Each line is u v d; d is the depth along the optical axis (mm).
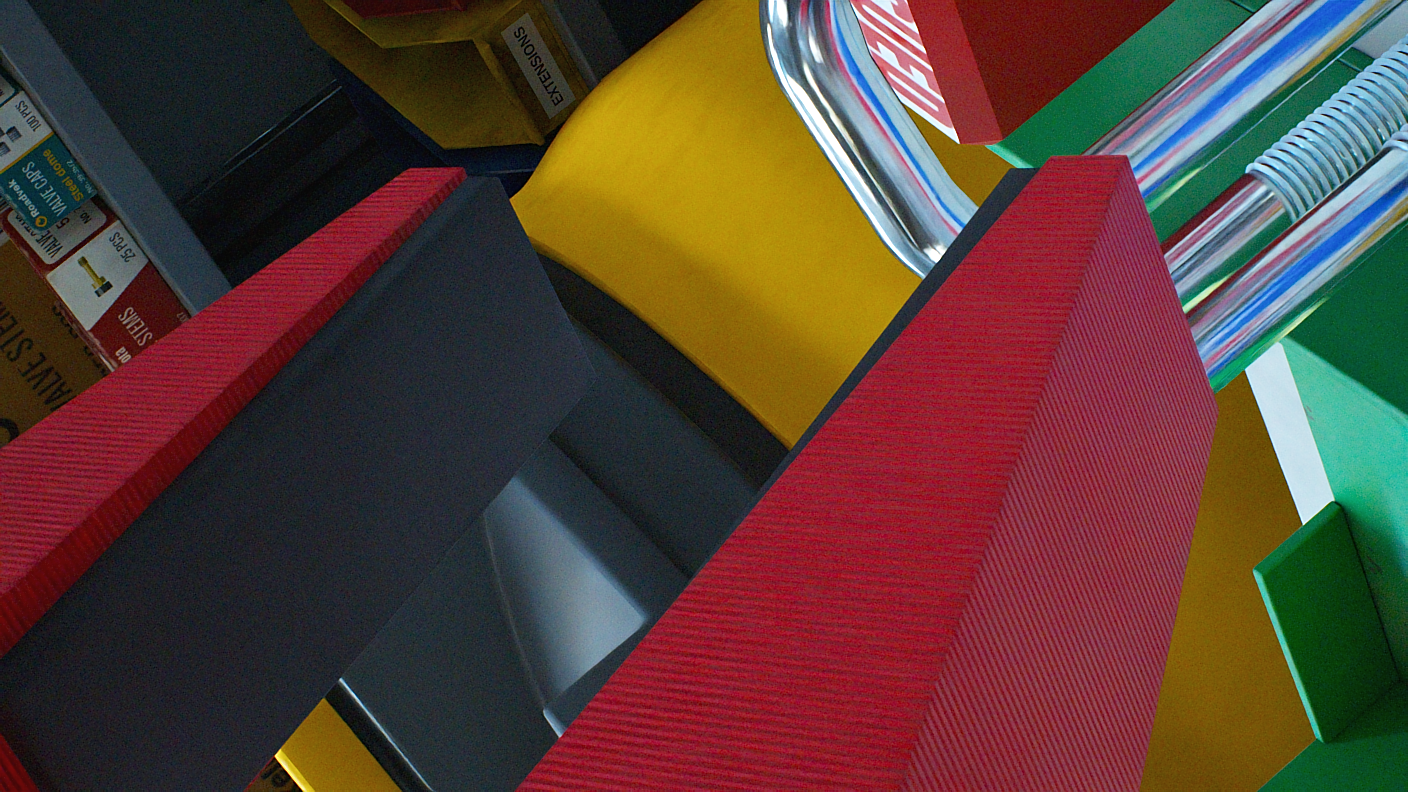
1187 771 1318
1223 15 544
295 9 2252
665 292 1472
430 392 120
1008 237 102
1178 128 345
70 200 1911
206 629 111
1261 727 1315
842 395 99
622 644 1329
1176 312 107
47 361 2240
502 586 1420
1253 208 434
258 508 113
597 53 2048
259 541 113
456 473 121
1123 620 97
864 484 92
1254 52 348
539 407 125
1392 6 354
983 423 92
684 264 1481
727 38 1595
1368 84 440
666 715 85
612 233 1532
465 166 2139
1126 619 97
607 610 1351
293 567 114
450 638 1416
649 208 1529
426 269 119
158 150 2435
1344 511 683
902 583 86
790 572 89
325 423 115
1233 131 348
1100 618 95
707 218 1490
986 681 85
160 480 111
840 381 1398
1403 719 723
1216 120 346
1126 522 98
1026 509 90
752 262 1455
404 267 119
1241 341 383
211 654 111
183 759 110
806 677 84
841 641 85
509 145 2136
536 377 125
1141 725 97
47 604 107
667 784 82
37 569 107
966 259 102
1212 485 1327
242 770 113
